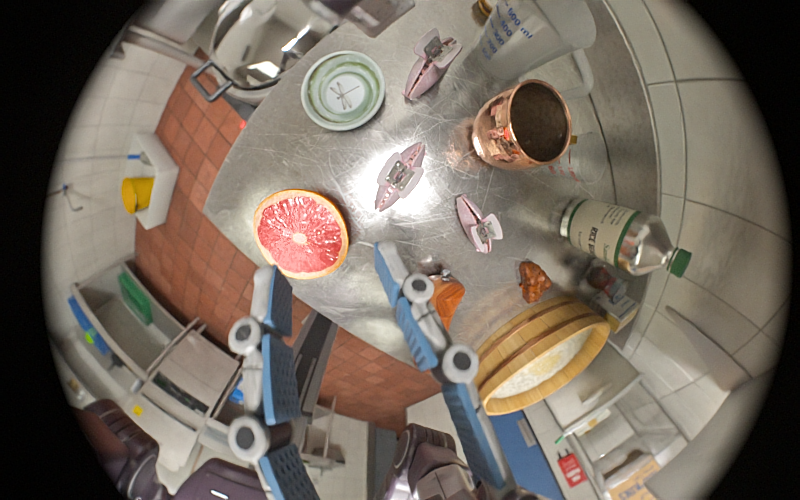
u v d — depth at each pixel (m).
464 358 0.063
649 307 0.306
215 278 1.050
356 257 0.248
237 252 1.003
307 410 0.416
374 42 0.129
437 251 0.261
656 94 0.078
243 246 0.212
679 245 0.163
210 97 0.178
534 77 0.160
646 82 0.079
